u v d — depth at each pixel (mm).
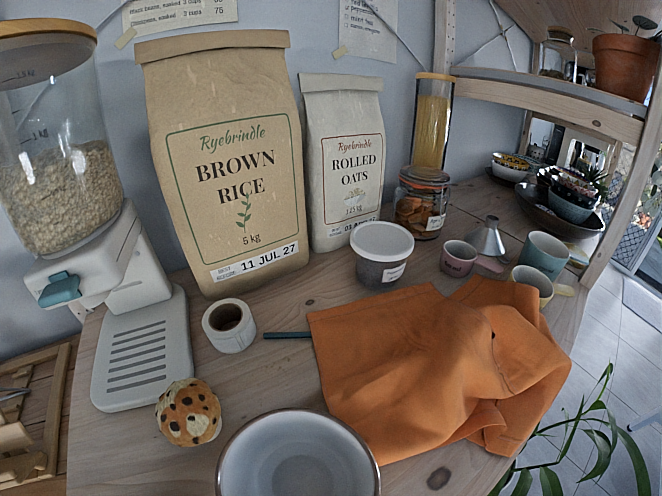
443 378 185
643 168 176
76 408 151
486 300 315
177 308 291
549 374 186
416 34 415
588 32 350
